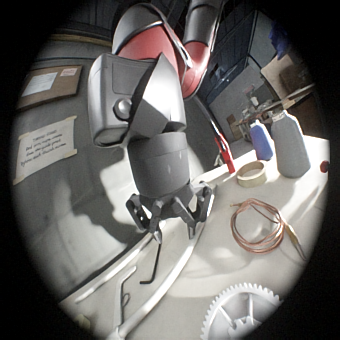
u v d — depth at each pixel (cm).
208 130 145.1
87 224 13.9
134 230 22.8
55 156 10.9
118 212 22.0
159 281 6.8
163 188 5.6
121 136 5.6
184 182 6.5
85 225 13.4
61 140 13.2
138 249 15.2
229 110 328.7
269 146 10.0
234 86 251.7
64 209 10.1
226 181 21.6
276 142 5.7
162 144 5.1
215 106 382.2
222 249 7.1
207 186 8.8
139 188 6.3
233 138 366.4
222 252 6.7
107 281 6.9
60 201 9.8
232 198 14.1
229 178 21.6
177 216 9.5
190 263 8.0
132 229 22.6
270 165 9.7
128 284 6.7
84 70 23.4
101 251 13.3
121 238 19.1
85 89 23.3
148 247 15.9
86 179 18.2
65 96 14.0
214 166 91.3
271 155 9.8
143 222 10.7
